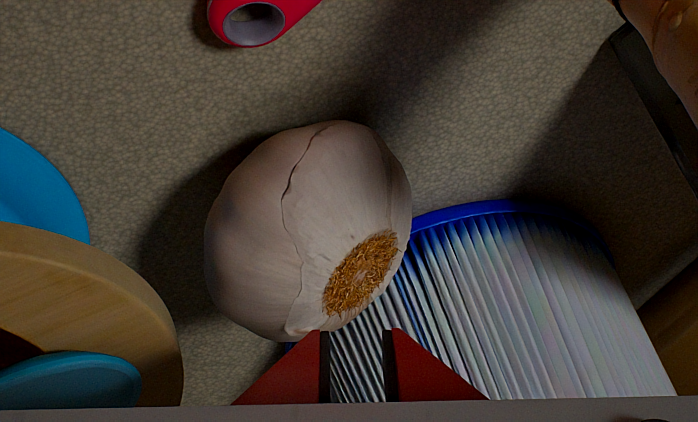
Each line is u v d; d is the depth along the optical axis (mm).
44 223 352
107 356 304
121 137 343
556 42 358
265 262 327
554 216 404
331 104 353
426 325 377
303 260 328
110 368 305
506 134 380
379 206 336
